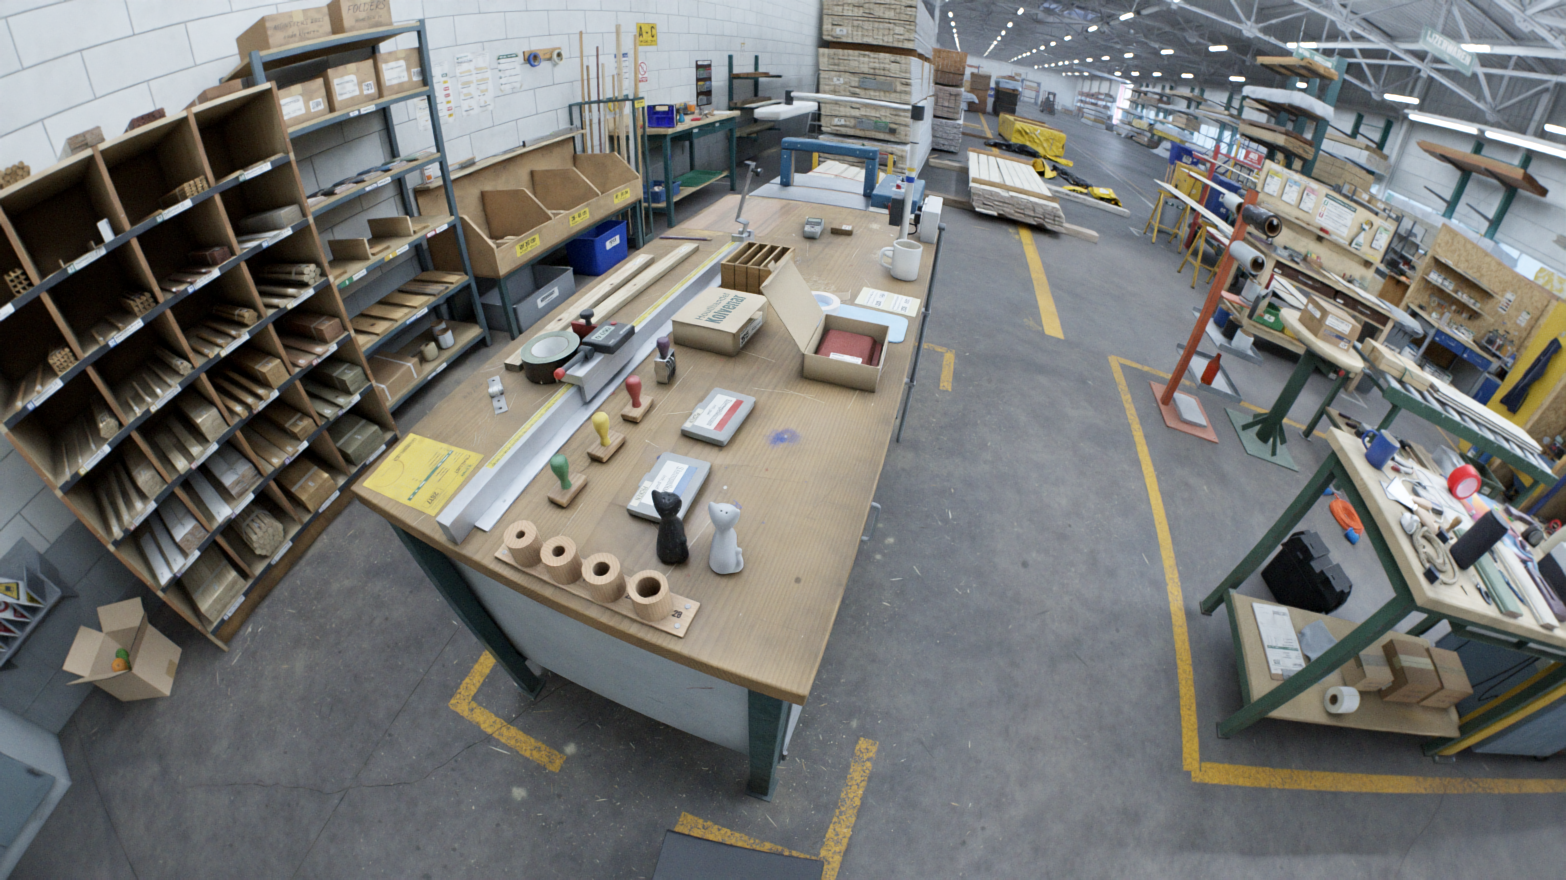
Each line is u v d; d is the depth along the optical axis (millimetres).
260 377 1397
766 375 997
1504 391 1758
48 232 640
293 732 1114
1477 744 630
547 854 1014
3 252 501
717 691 861
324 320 1619
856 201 1941
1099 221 5609
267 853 803
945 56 6933
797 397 947
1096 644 1465
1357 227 2408
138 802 730
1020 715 1314
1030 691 1369
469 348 2813
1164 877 853
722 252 1355
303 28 1086
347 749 1123
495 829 1043
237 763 974
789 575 669
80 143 492
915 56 4219
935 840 1063
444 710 1285
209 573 1294
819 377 979
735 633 606
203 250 1119
